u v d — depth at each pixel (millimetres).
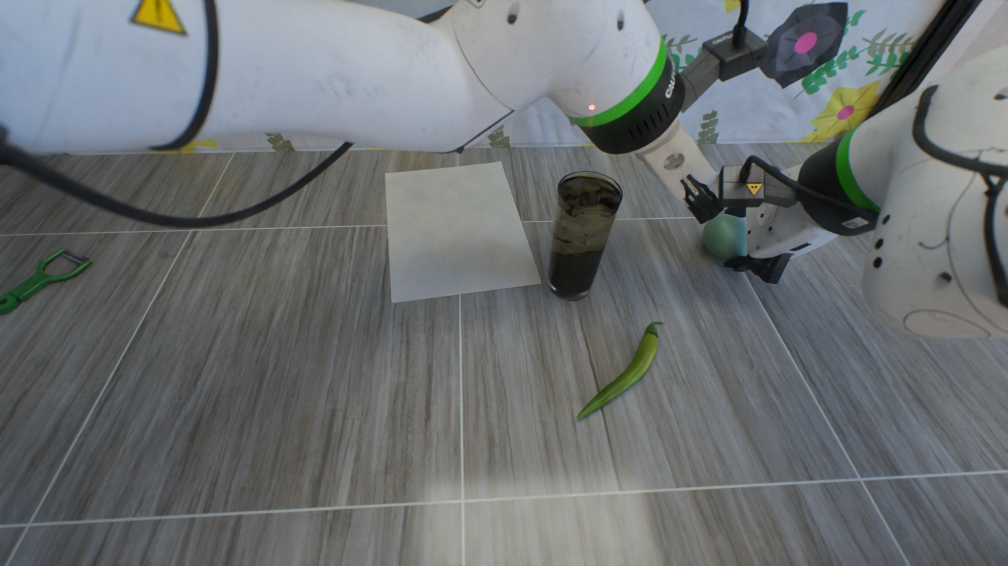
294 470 470
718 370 555
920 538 437
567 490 461
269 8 233
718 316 609
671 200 770
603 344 577
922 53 751
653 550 427
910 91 793
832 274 663
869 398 533
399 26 324
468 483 464
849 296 636
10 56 153
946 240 291
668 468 477
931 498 461
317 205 747
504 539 431
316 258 668
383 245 688
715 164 841
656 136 427
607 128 418
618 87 376
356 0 667
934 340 589
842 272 666
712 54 431
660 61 384
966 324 298
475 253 679
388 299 620
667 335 588
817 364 563
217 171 804
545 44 341
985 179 277
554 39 337
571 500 455
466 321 598
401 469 472
